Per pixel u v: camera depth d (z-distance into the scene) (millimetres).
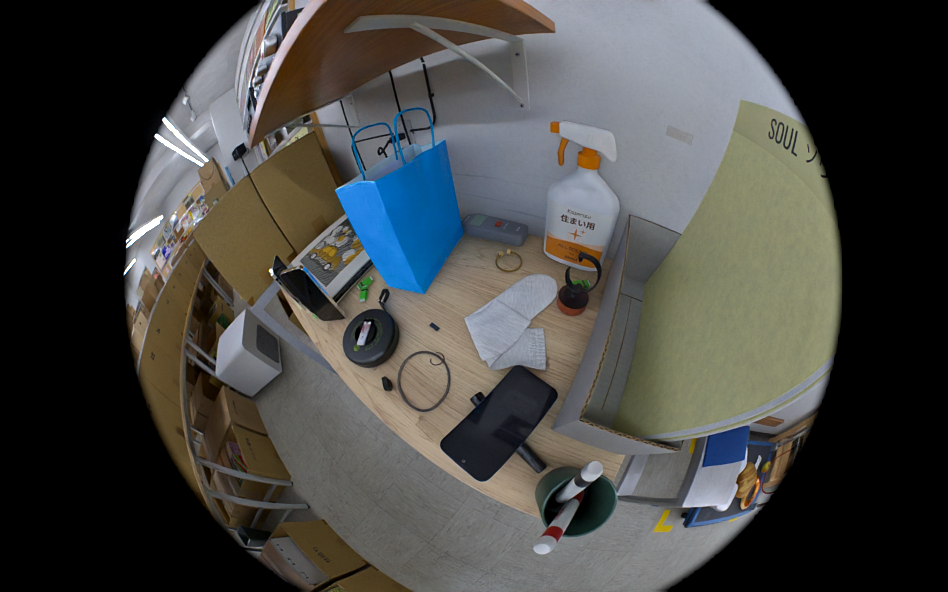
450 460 219
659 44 95
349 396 973
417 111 383
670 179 238
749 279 84
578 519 121
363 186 263
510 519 546
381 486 658
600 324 248
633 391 214
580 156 259
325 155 647
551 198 329
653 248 294
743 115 61
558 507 158
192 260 881
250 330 898
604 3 82
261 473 398
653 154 230
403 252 326
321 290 315
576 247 361
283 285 315
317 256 500
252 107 141
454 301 382
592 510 124
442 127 392
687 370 133
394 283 407
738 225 106
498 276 408
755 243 79
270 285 499
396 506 592
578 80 212
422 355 322
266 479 398
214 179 1016
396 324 350
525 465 206
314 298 327
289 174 447
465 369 302
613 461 185
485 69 182
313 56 78
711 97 102
